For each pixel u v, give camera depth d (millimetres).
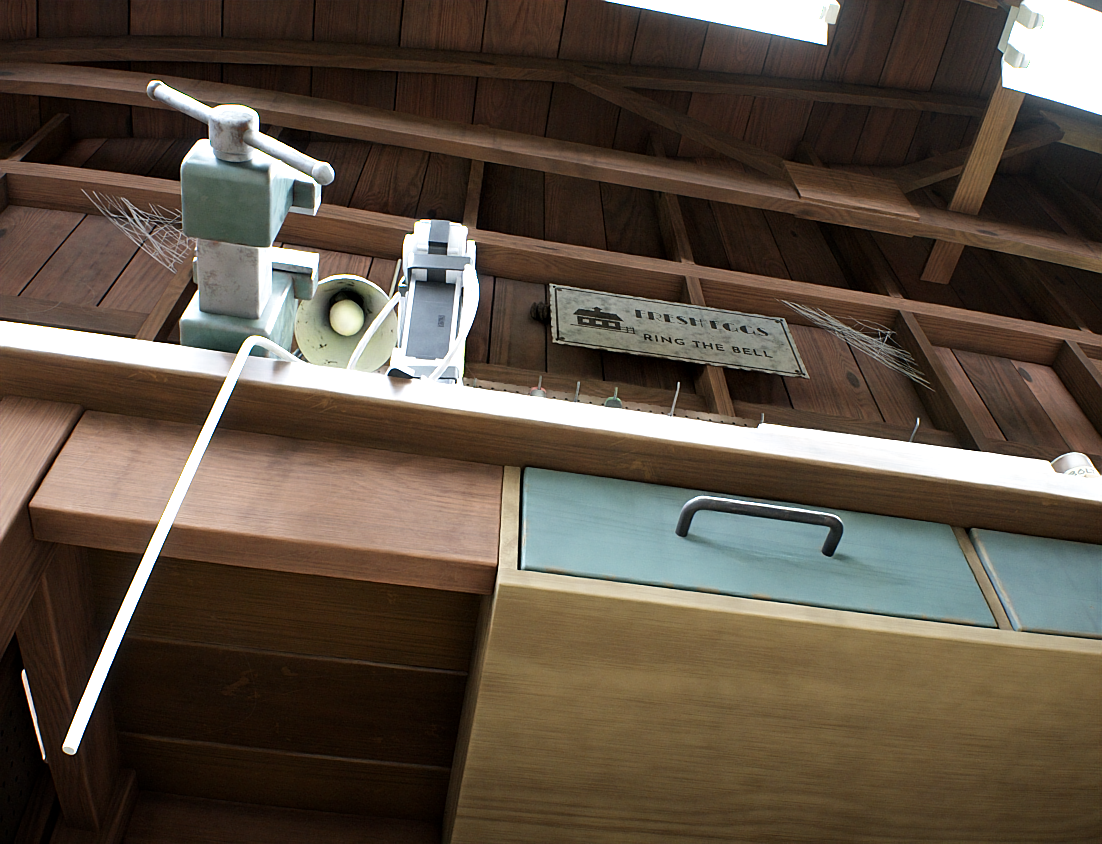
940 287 3098
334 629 980
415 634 987
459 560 761
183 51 2690
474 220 2653
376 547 754
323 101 2533
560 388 2161
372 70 3043
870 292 2896
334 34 2938
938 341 2752
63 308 2059
